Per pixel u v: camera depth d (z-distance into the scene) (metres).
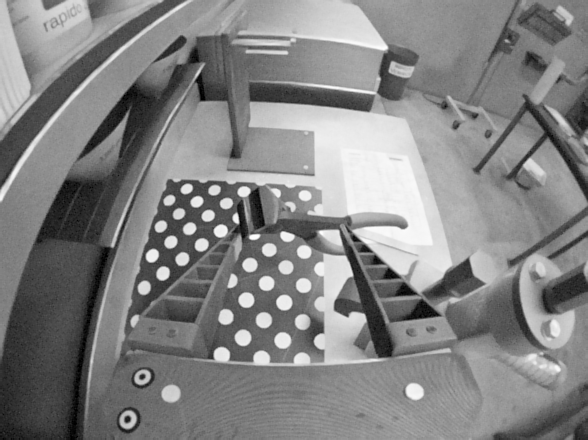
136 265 0.386
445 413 0.052
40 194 0.065
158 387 0.059
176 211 0.446
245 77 0.459
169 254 0.402
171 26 0.139
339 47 0.555
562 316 0.105
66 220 0.197
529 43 1.737
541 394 1.001
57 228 0.191
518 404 0.987
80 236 0.191
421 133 2.139
